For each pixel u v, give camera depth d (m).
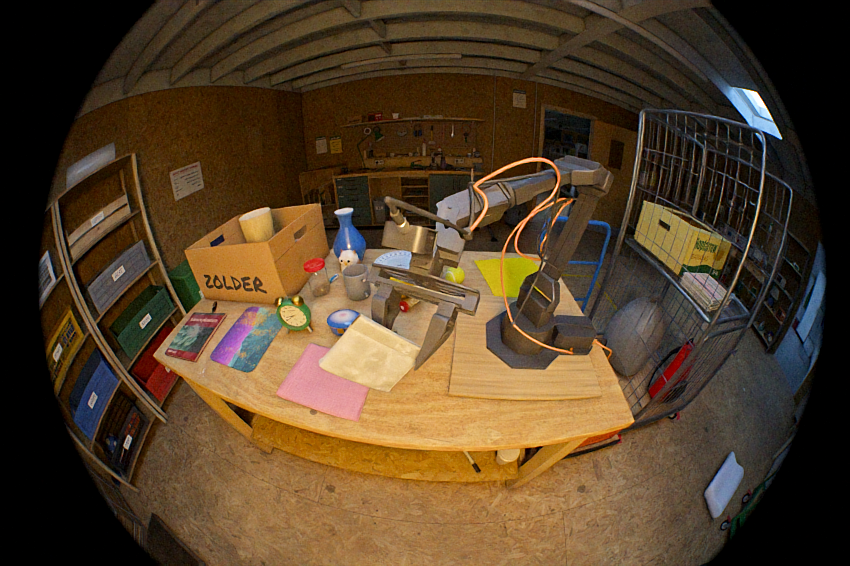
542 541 0.597
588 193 0.415
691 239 0.635
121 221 0.569
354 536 0.658
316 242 0.913
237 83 1.568
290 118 2.874
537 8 0.919
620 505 0.625
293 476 0.875
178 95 0.859
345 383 0.494
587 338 0.521
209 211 1.790
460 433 0.406
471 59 2.434
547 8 0.897
